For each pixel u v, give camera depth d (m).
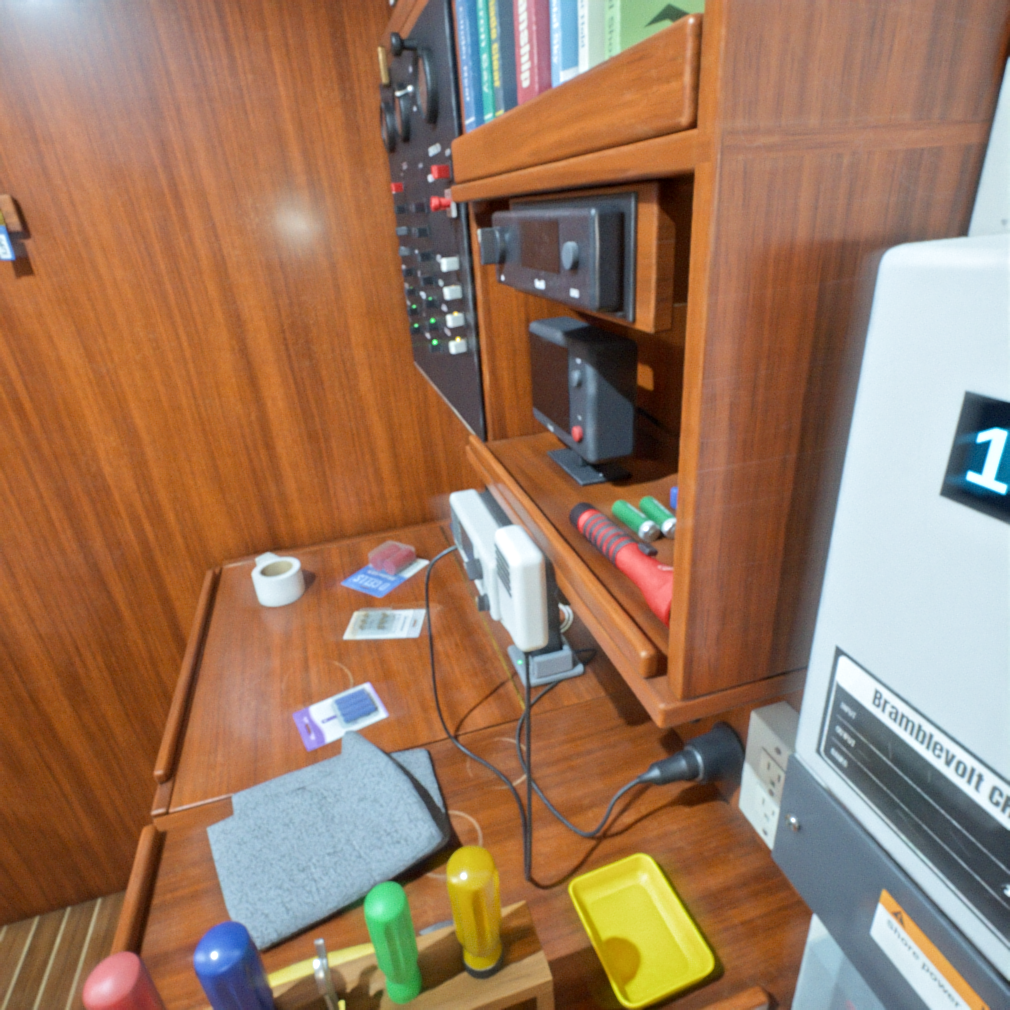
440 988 0.420
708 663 0.311
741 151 0.215
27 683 1.215
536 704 0.813
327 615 1.029
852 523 0.237
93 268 0.984
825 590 0.259
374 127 1.016
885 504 0.221
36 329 0.994
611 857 0.617
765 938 0.541
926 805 0.227
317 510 1.243
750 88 0.208
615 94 0.269
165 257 1.005
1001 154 0.234
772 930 0.547
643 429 0.693
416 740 0.772
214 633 1.005
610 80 0.270
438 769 0.729
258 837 0.641
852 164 0.228
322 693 0.860
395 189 0.900
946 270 0.185
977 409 0.183
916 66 0.221
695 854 0.614
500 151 0.426
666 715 0.317
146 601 1.218
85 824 1.376
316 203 1.035
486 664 0.891
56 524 1.117
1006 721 0.192
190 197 0.983
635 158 0.262
